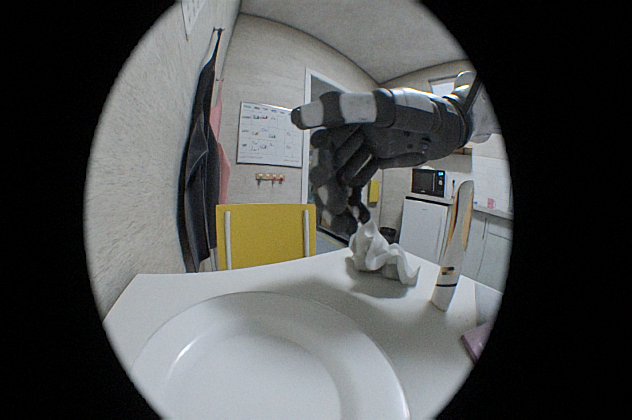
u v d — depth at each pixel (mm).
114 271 80
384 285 191
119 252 98
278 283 202
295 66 1254
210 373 65
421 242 1199
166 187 293
